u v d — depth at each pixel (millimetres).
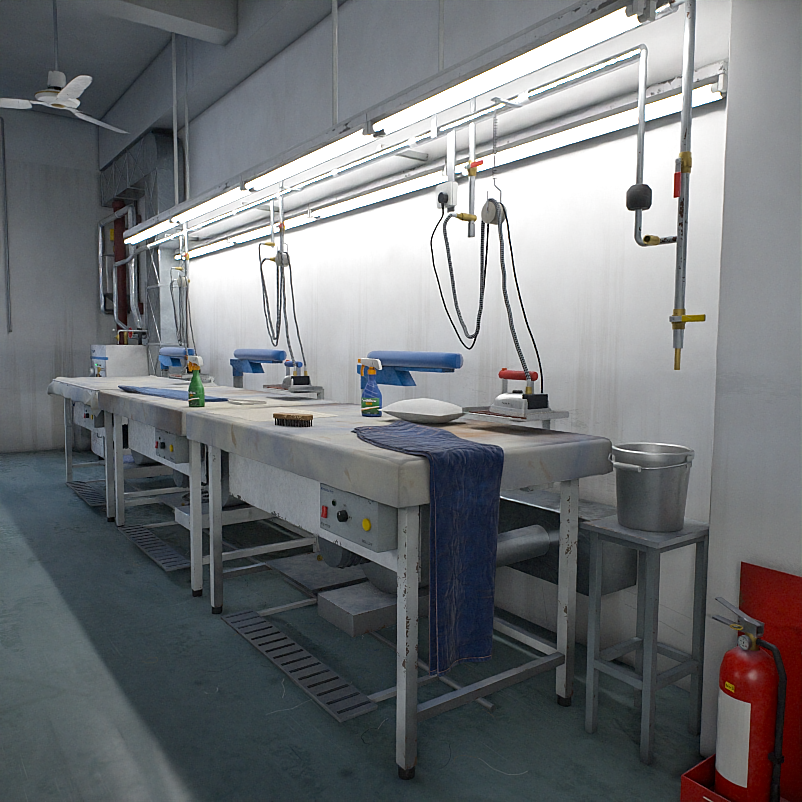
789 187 1630
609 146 2388
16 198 6918
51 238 7129
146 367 6231
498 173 2833
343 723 2026
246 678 2296
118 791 1711
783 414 1662
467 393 3045
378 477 1671
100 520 4348
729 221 1751
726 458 1782
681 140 1835
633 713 2091
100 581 3227
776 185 1654
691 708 1974
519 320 2771
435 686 2250
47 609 2882
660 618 2300
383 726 2011
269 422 2402
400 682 1754
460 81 2282
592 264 2467
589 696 1978
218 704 2128
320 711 2091
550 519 2362
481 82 2180
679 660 1999
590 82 2442
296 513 2348
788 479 1659
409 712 1750
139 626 2714
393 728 2001
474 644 1744
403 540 1718
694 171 2138
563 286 2579
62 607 2905
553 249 2612
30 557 3584
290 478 2374
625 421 2381
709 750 1854
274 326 4600
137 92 6096
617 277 2383
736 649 1598
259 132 4668
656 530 1854
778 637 1665
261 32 4090
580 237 2506
